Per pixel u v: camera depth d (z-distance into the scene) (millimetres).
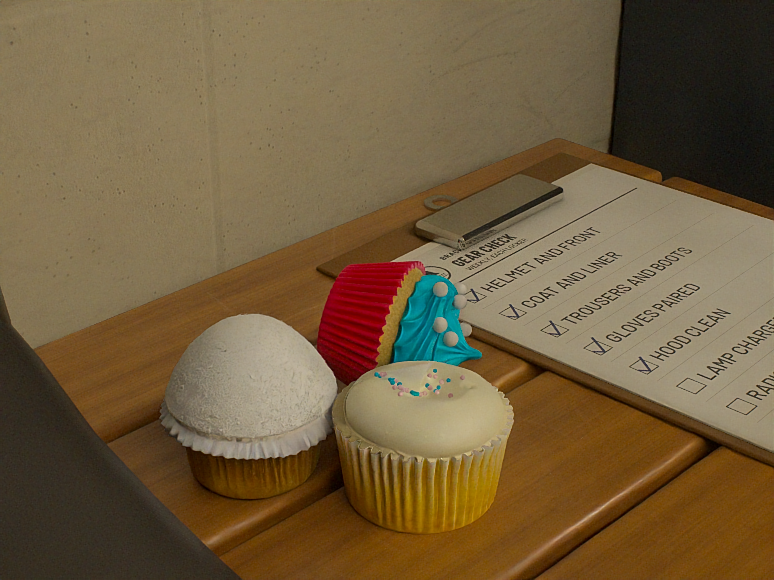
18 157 678
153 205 751
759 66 933
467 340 674
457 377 548
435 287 587
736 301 701
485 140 943
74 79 686
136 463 579
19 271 702
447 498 530
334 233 784
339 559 524
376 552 527
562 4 953
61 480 419
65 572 396
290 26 779
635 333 671
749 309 694
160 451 587
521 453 588
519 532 539
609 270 732
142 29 706
